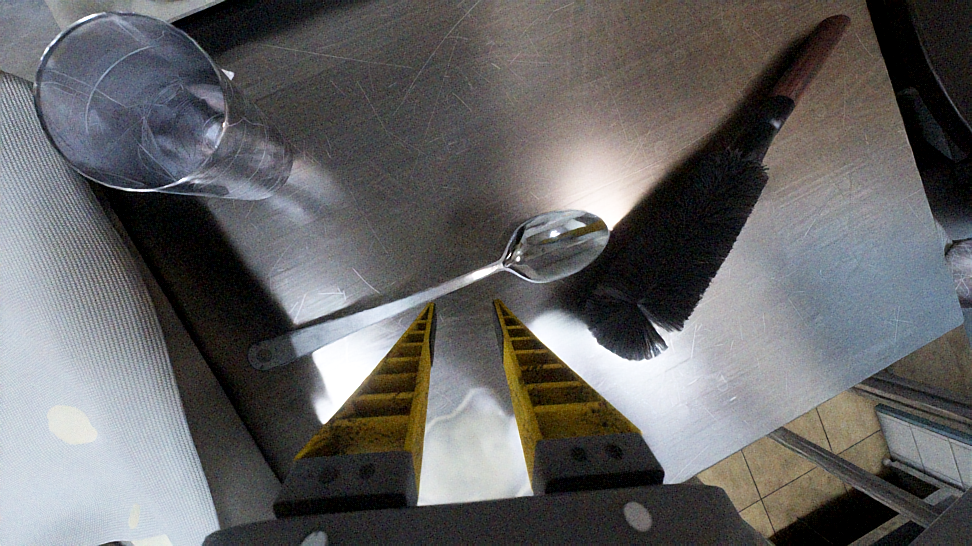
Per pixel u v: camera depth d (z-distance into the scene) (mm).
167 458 159
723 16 256
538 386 116
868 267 284
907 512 636
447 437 253
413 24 232
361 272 239
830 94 270
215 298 229
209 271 228
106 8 207
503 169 245
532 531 66
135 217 221
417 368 136
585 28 245
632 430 96
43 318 147
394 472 84
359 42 229
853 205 279
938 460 1207
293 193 230
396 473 84
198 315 229
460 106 239
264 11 221
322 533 65
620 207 257
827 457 787
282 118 227
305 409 241
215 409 215
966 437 1106
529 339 148
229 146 155
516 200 248
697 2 253
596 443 92
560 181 250
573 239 240
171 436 160
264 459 235
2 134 154
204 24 218
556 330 257
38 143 165
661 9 250
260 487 219
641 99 253
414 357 136
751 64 261
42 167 162
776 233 273
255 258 230
